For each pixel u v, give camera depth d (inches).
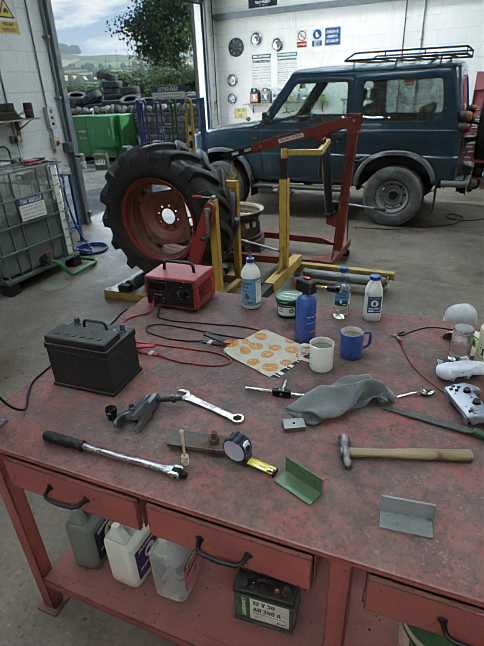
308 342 67.42
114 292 170.16
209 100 373.01
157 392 58.46
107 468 47.03
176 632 57.86
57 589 64.84
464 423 50.63
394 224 238.03
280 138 177.58
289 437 49.96
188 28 1433.47
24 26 216.37
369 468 45.44
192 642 56.71
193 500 42.91
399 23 316.23
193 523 43.86
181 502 42.76
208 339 70.09
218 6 360.96
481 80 302.13
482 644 36.26
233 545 42.98
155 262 167.39
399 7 312.27
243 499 42.75
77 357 57.17
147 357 66.19
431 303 156.38
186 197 148.48
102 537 65.50
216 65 379.88
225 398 56.71
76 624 66.87
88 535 62.68
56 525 82.59
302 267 175.35
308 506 41.71
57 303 170.40
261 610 56.75
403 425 50.82
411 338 67.62
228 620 58.91
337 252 185.71
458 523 39.34
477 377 58.19
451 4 299.70
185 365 63.84
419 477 44.11
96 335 57.00
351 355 62.62
